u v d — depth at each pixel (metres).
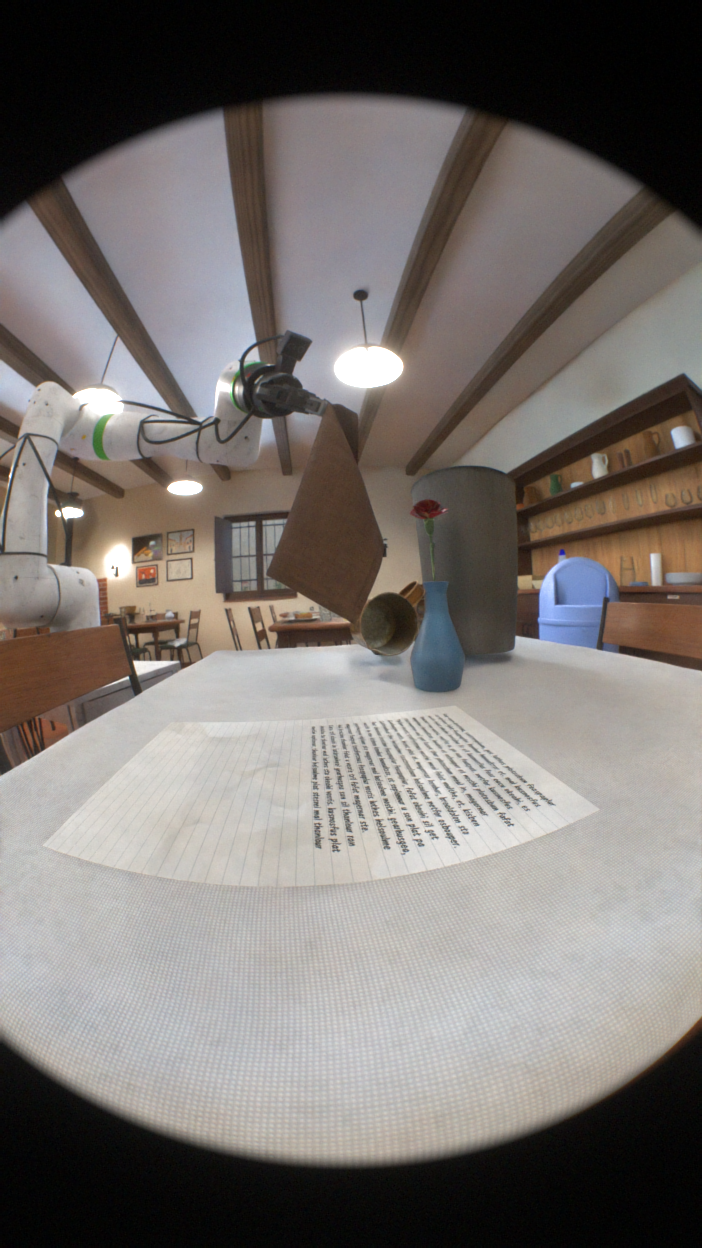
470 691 0.377
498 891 0.092
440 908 0.090
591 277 0.715
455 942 0.073
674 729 0.176
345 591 0.347
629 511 1.635
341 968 0.067
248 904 0.095
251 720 0.315
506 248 0.809
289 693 0.414
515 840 0.120
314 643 4.827
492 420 3.090
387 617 0.652
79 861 0.094
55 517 4.066
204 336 1.640
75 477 3.334
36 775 0.149
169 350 1.684
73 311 0.876
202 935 0.075
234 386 0.440
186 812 0.154
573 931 0.060
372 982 0.060
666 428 1.099
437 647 0.376
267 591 4.793
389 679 0.466
